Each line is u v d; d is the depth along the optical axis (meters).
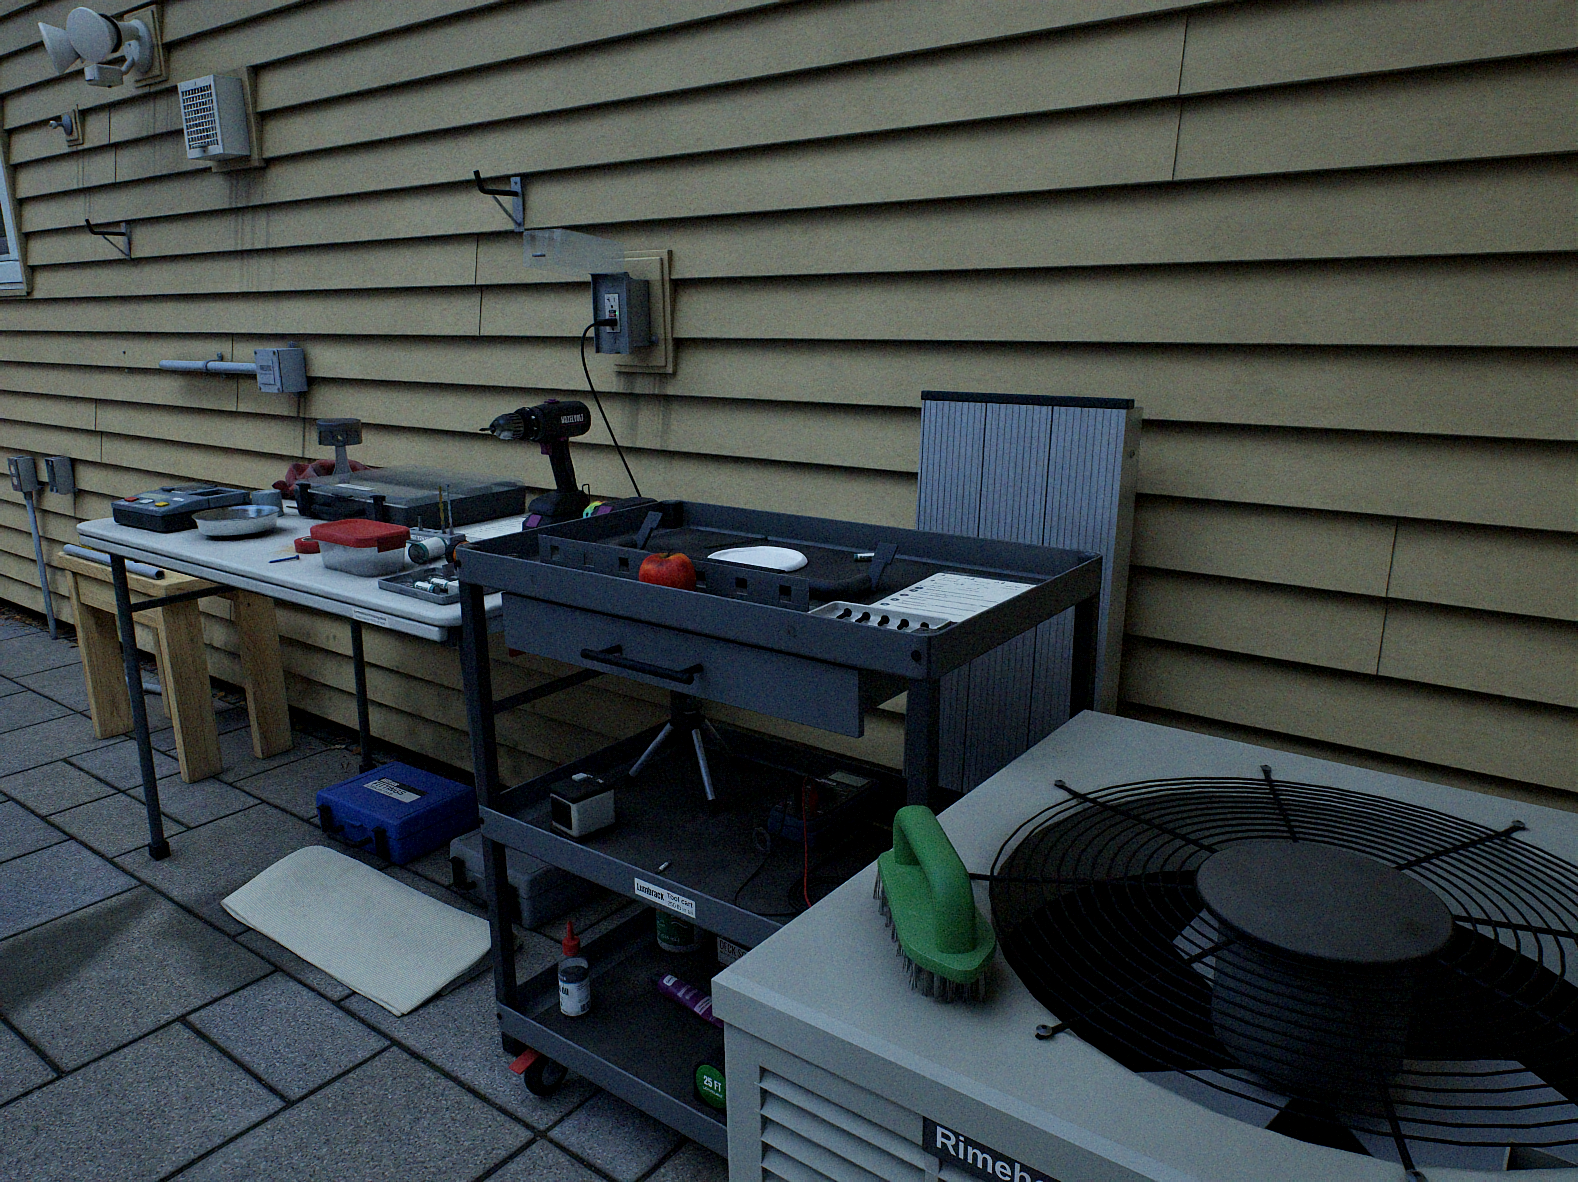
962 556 1.515
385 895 2.196
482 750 1.554
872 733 1.943
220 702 3.399
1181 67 1.420
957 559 1.520
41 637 4.103
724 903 1.316
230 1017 1.893
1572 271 1.231
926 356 1.732
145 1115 1.667
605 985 1.768
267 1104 1.686
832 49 1.708
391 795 2.498
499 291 2.296
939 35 1.599
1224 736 1.573
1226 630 1.530
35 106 3.362
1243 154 1.396
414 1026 1.862
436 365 2.457
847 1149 0.732
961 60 1.599
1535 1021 0.997
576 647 1.393
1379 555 1.399
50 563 4.019
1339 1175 0.583
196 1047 1.818
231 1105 1.685
